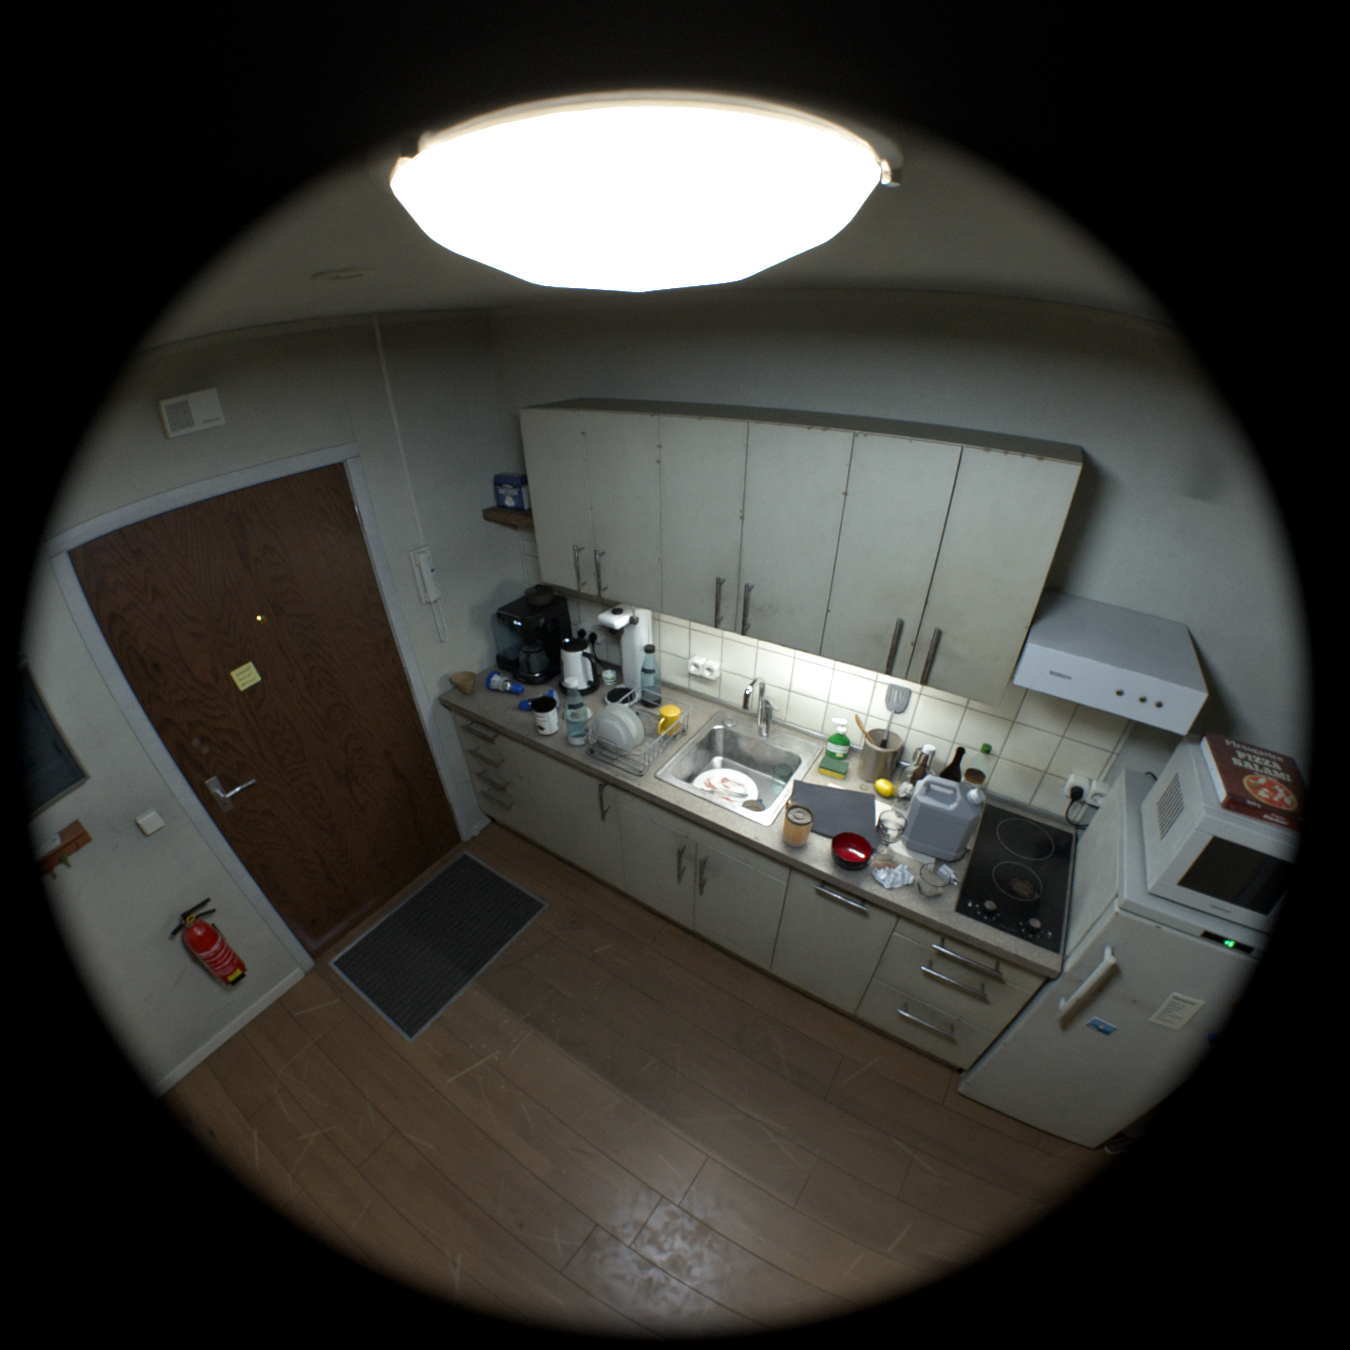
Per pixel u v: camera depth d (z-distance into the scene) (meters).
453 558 2.304
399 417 1.897
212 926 1.790
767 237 0.279
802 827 1.662
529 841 2.922
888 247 0.700
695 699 2.400
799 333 1.496
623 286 0.339
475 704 2.391
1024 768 1.763
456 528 2.267
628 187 0.225
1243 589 1.183
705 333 1.637
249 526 1.620
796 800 1.887
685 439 1.508
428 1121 1.820
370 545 1.981
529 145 0.207
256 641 1.754
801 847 1.720
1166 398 1.098
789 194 0.243
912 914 1.530
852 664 1.573
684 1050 2.050
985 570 1.254
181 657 1.567
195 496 1.449
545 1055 2.034
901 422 1.427
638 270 0.298
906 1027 1.865
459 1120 1.829
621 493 1.716
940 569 1.312
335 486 1.810
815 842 1.736
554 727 2.195
